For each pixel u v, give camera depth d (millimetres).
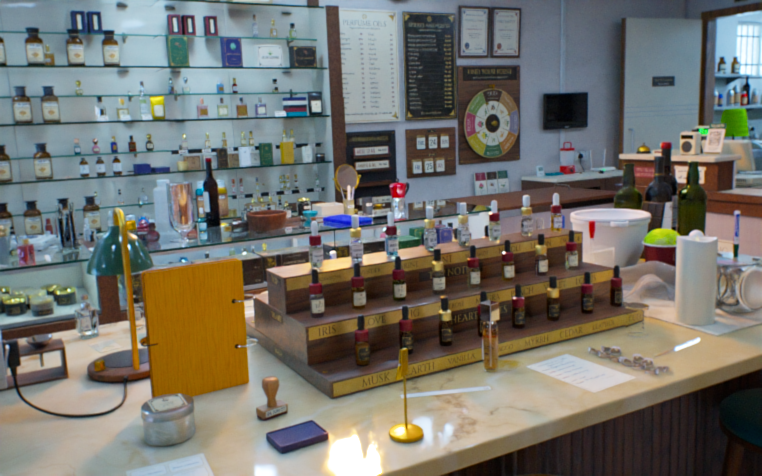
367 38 4808
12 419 1105
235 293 1181
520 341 1312
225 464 931
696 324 1426
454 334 1339
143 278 1102
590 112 5938
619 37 5997
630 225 1890
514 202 3901
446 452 939
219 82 4275
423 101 5090
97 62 4009
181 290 1132
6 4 3758
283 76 4559
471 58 5276
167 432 987
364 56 4813
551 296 1396
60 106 3942
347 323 1228
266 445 980
